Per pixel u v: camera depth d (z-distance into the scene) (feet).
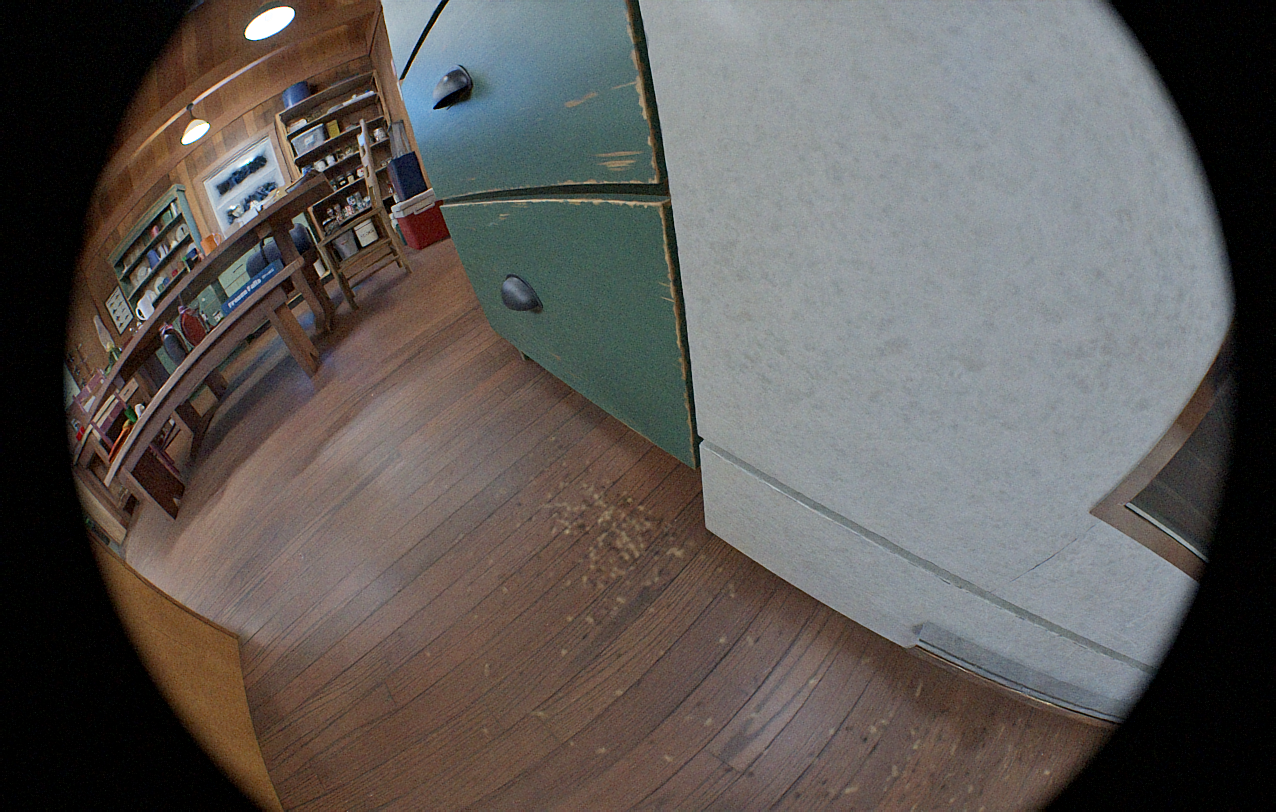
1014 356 0.249
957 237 0.246
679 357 0.895
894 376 0.393
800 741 0.686
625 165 0.623
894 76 0.195
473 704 0.886
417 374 2.789
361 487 1.845
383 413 2.436
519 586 1.327
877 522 0.562
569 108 0.612
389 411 2.443
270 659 0.747
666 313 0.825
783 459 0.675
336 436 2.303
